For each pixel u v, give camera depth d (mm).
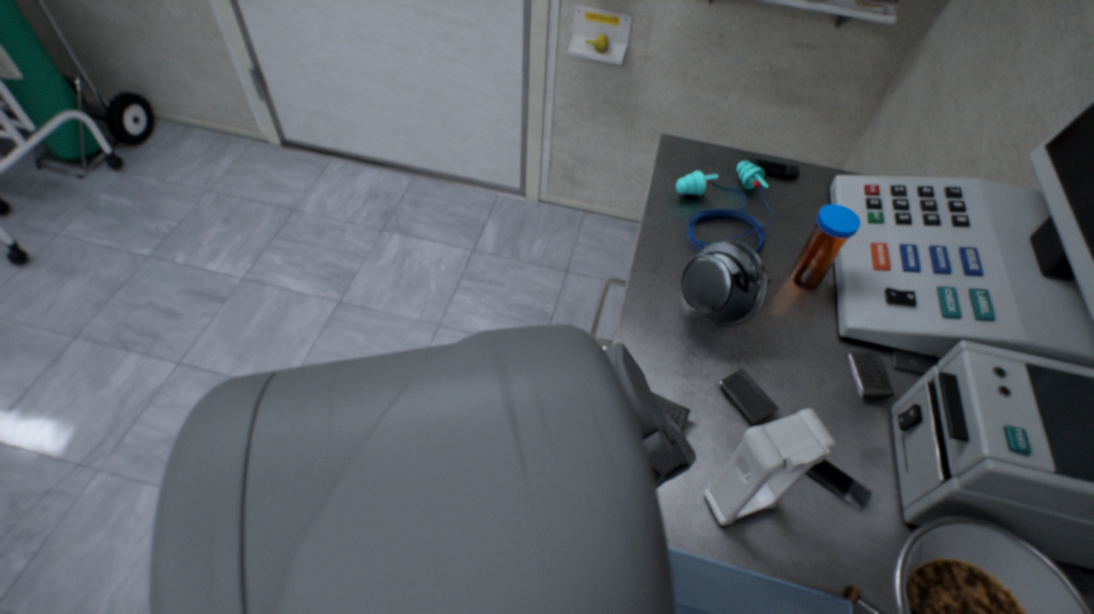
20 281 1723
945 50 1240
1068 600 401
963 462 457
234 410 90
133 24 1913
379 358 105
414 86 1844
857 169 1600
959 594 425
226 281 1774
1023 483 431
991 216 692
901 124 1378
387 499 78
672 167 796
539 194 2057
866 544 510
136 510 1364
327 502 78
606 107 1747
